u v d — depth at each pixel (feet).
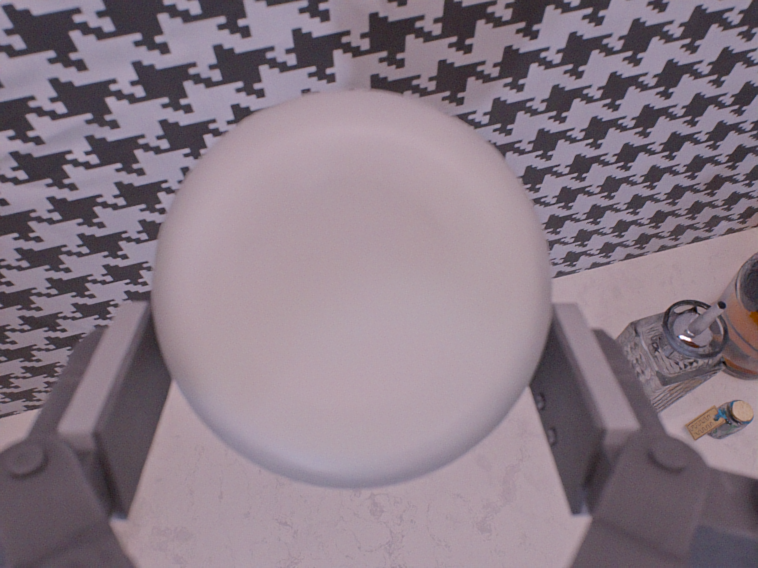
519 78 1.067
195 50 0.850
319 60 0.921
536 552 1.569
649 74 1.149
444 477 1.647
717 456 1.660
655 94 1.207
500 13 0.932
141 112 0.919
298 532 1.595
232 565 1.565
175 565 1.567
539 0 0.930
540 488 1.632
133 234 1.166
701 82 1.212
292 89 0.956
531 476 1.645
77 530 0.277
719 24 1.080
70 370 0.384
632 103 1.214
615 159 1.378
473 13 0.919
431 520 1.603
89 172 0.998
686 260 1.901
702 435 1.625
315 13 0.848
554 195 1.446
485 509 1.612
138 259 1.240
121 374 0.363
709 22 1.069
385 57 0.949
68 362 0.390
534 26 0.972
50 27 0.767
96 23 0.778
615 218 1.633
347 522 1.604
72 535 0.275
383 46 0.929
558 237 1.644
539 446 1.677
